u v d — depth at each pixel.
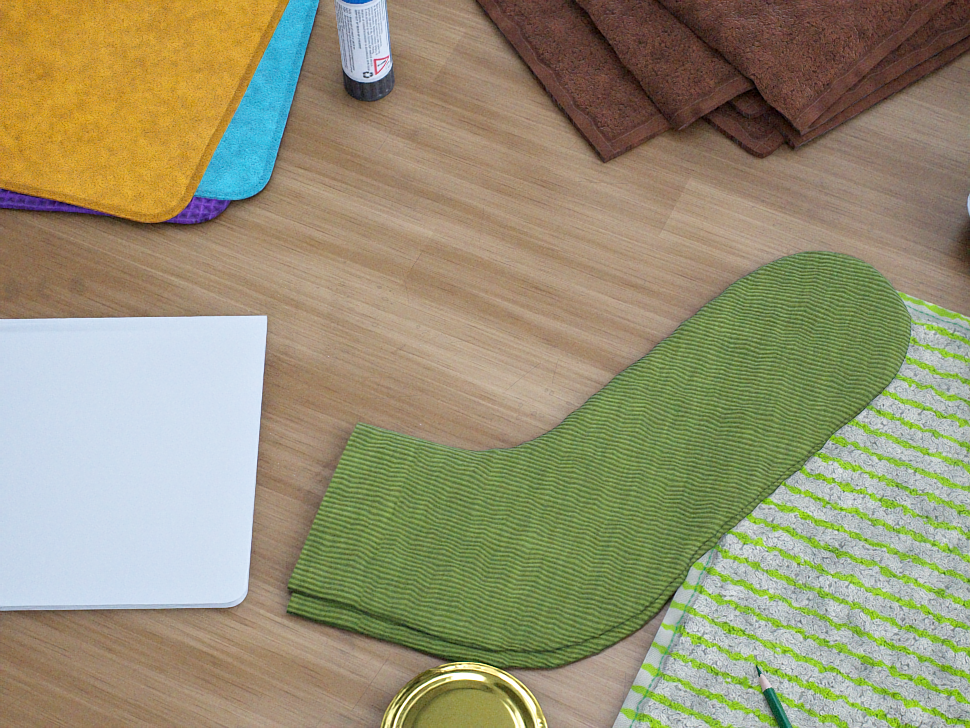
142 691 0.824
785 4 0.976
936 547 0.846
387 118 0.985
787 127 0.965
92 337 0.913
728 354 0.897
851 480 0.864
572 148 0.972
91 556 0.852
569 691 0.819
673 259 0.935
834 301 0.906
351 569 0.844
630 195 0.956
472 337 0.914
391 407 0.895
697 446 0.872
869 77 0.977
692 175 0.961
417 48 1.009
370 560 0.846
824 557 0.845
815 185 0.956
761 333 0.901
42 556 0.853
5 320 0.919
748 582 0.840
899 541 0.848
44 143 0.971
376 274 0.934
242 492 0.867
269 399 0.898
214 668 0.828
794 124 0.954
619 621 0.830
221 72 0.993
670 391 0.888
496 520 0.855
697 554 0.844
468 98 0.990
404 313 0.922
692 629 0.829
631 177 0.961
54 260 0.943
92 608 0.843
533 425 0.888
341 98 0.992
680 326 0.908
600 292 0.926
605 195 0.956
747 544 0.849
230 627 0.838
